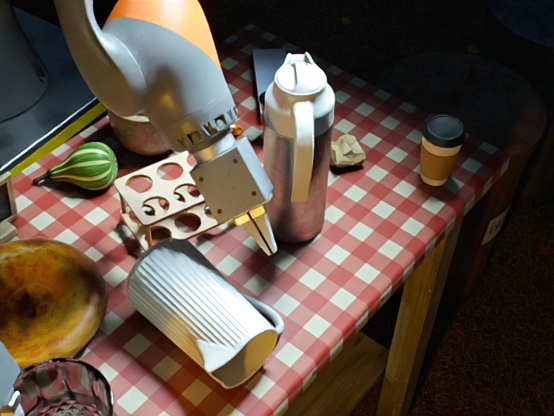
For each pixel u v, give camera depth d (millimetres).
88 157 1204
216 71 961
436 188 1273
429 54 2010
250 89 1433
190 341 977
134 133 1234
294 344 1061
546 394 2045
